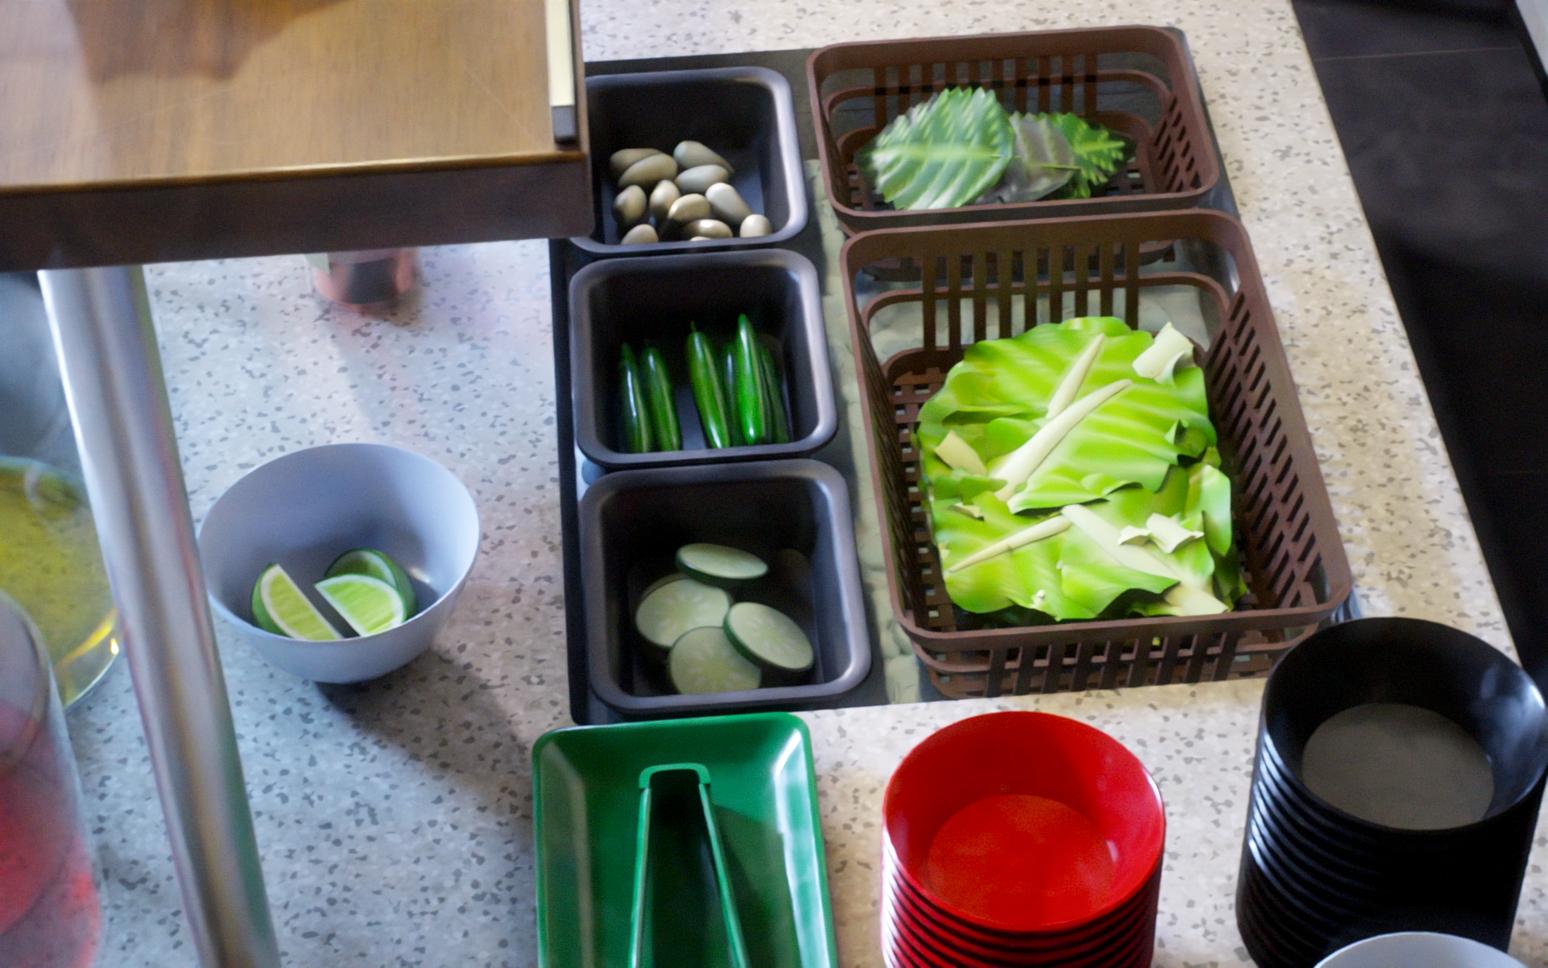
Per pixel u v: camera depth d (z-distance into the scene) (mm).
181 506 887
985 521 1348
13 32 830
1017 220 1444
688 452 1375
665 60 1584
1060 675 1327
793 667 1314
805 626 1347
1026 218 1483
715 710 1282
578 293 1453
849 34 1595
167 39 827
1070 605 1309
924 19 1604
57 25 832
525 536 1333
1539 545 2600
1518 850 1065
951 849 1115
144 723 945
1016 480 1366
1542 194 2937
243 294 1451
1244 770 1234
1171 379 1420
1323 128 1534
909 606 1304
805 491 1367
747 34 1596
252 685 1272
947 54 1576
